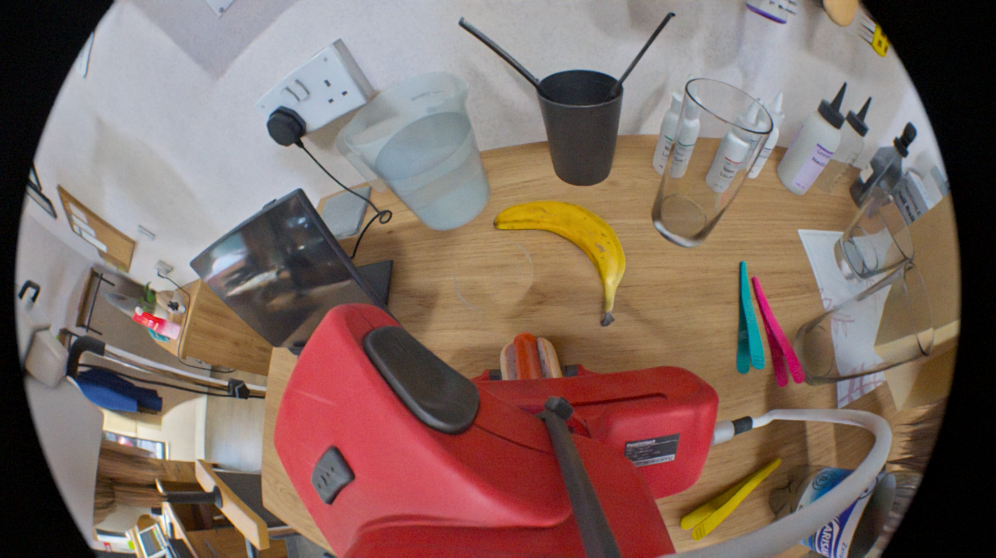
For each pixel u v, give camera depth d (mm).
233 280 197
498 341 245
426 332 268
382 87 252
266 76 197
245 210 445
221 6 80
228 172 332
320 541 200
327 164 362
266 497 238
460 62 229
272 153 319
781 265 182
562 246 263
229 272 189
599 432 93
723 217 222
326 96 225
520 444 50
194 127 218
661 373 137
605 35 181
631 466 57
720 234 218
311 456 51
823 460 91
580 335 226
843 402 100
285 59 185
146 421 783
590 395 129
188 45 97
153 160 228
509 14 174
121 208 293
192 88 157
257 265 178
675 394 108
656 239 238
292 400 56
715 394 88
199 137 239
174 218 416
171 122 184
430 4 162
